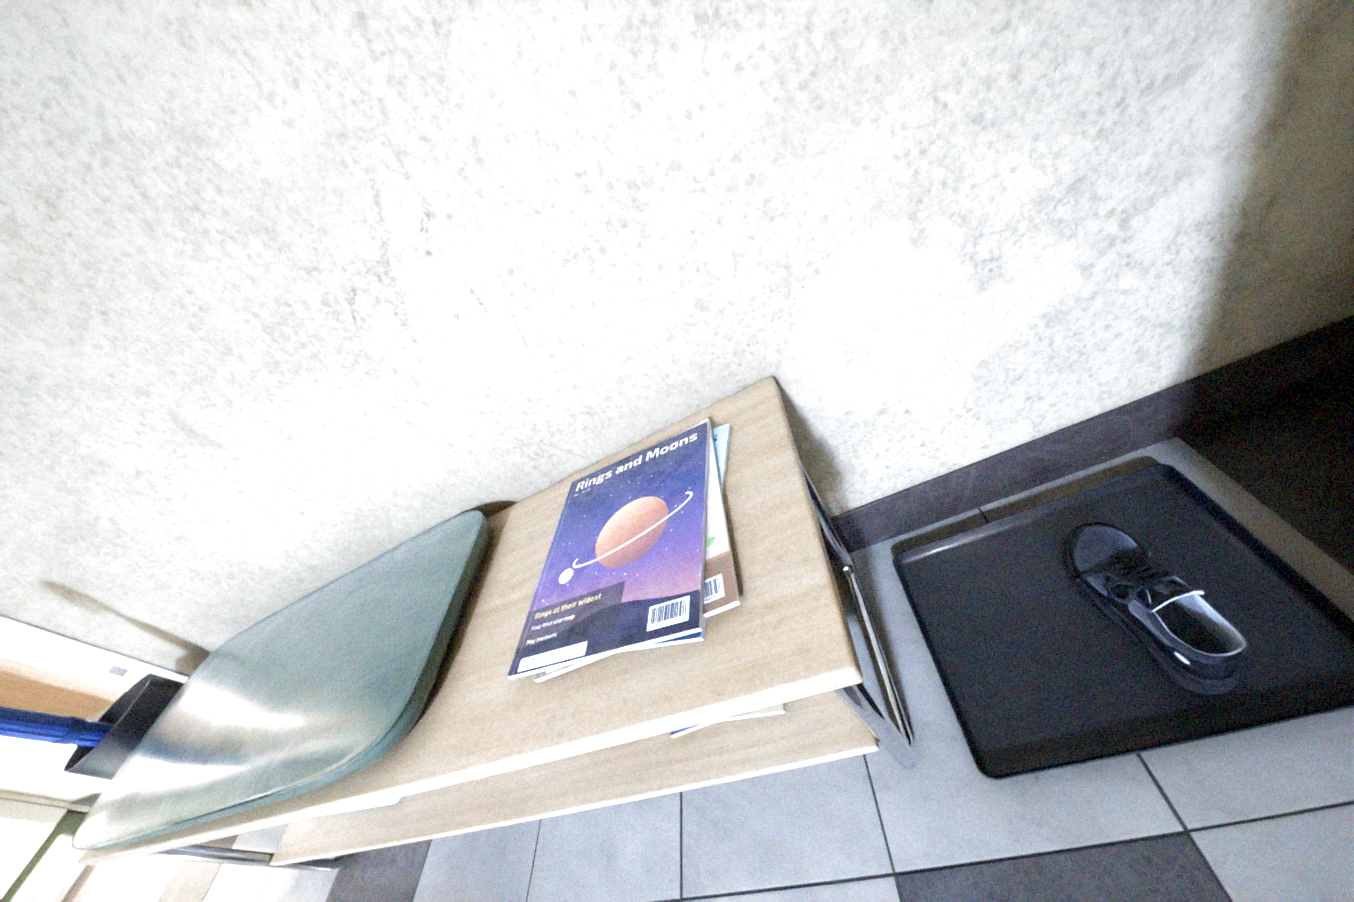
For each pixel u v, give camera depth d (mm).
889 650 695
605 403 583
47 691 1737
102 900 1379
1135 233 473
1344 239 487
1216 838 425
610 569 438
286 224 417
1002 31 355
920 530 798
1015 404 626
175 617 864
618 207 428
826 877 557
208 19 319
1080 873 456
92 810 682
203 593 814
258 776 482
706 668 337
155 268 433
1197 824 437
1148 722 500
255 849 1153
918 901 503
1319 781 414
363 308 477
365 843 753
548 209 425
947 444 671
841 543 746
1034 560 670
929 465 700
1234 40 364
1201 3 347
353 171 393
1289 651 477
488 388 556
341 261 443
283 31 327
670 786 562
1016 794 520
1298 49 369
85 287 439
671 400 586
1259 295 531
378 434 593
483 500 691
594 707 365
